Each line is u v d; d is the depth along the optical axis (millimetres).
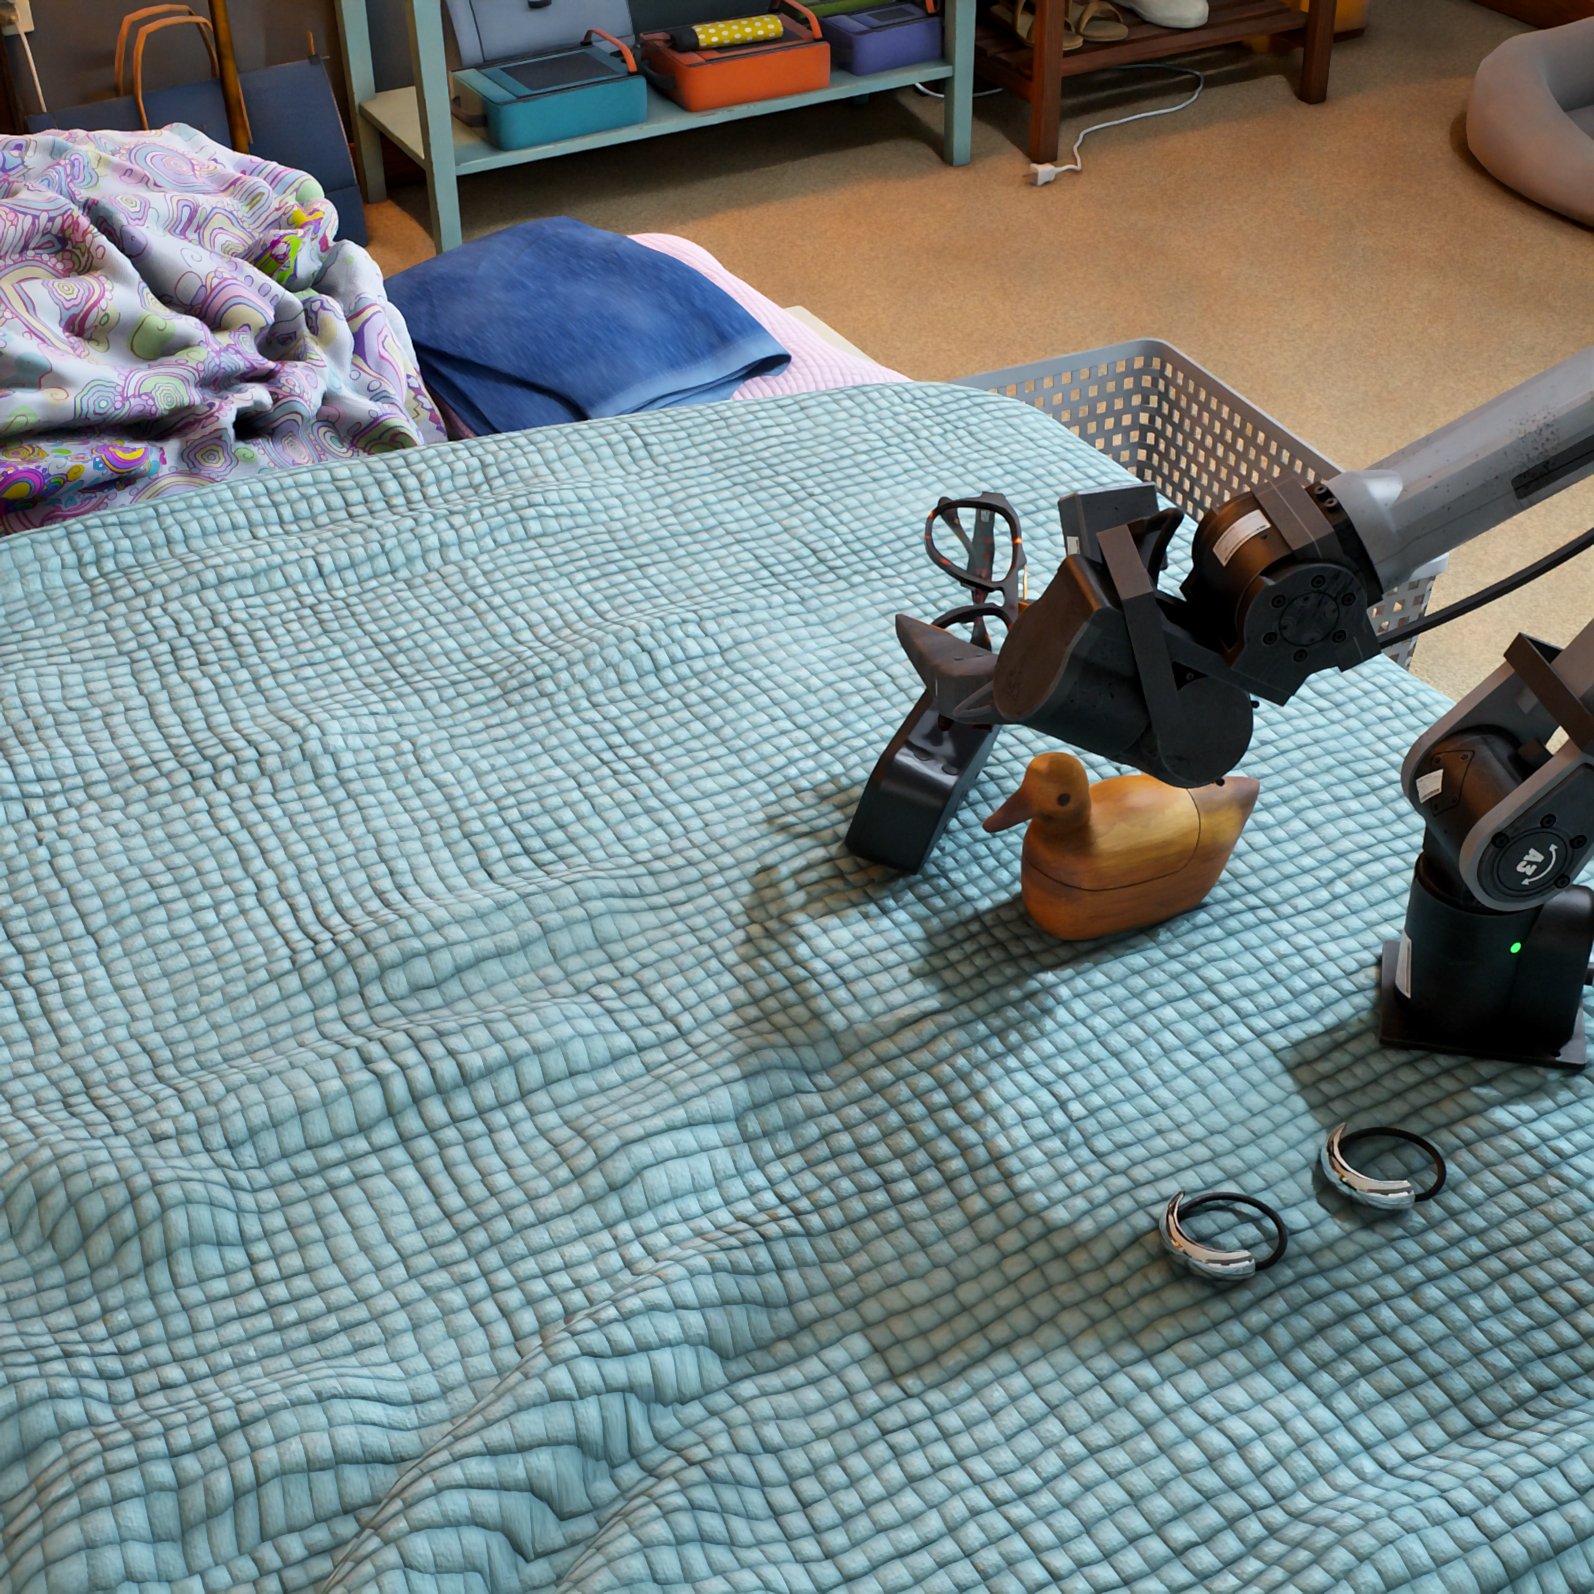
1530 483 1003
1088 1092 1166
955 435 1740
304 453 1833
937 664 1161
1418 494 1003
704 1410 1007
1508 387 3247
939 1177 1120
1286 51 4393
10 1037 1213
